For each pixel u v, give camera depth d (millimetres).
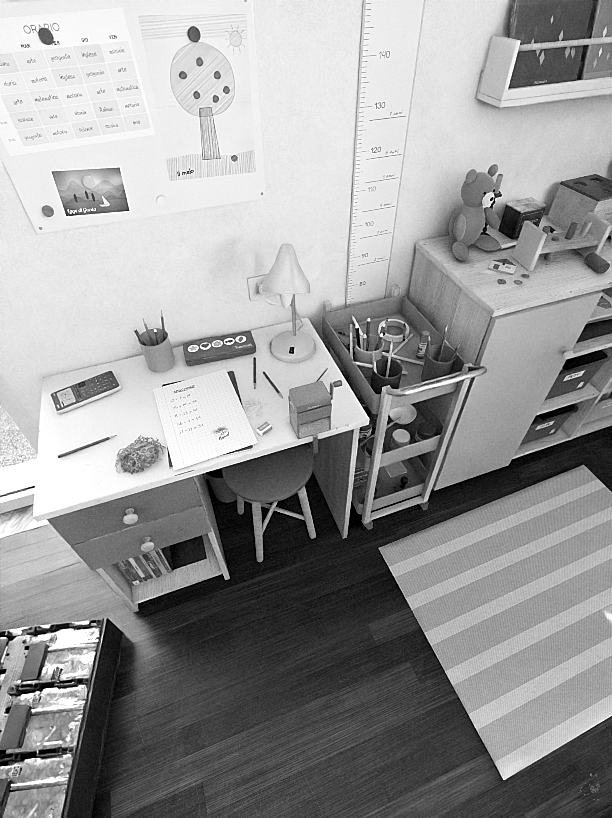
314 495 1831
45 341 1228
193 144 1014
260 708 1330
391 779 1215
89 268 1133
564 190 1404
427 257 1370
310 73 1005
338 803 1183
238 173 1090
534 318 1212
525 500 1799
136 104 927
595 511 1761
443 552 1653
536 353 1335
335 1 931
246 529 1730
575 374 1612
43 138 913
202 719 1314
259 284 1323
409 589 1562
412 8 981
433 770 1227
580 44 1066
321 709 1326
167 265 1198
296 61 980
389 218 1326
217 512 1783
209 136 1013
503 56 1054
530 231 1235
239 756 1253
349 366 1310
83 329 1242
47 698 1239
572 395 1710
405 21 993
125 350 1334
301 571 1614
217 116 992
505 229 1413
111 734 1291
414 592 1555
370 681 1374
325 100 1053
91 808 1177
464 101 1169
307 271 1363
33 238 1042
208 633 1475
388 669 1396
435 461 1516
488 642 1443
